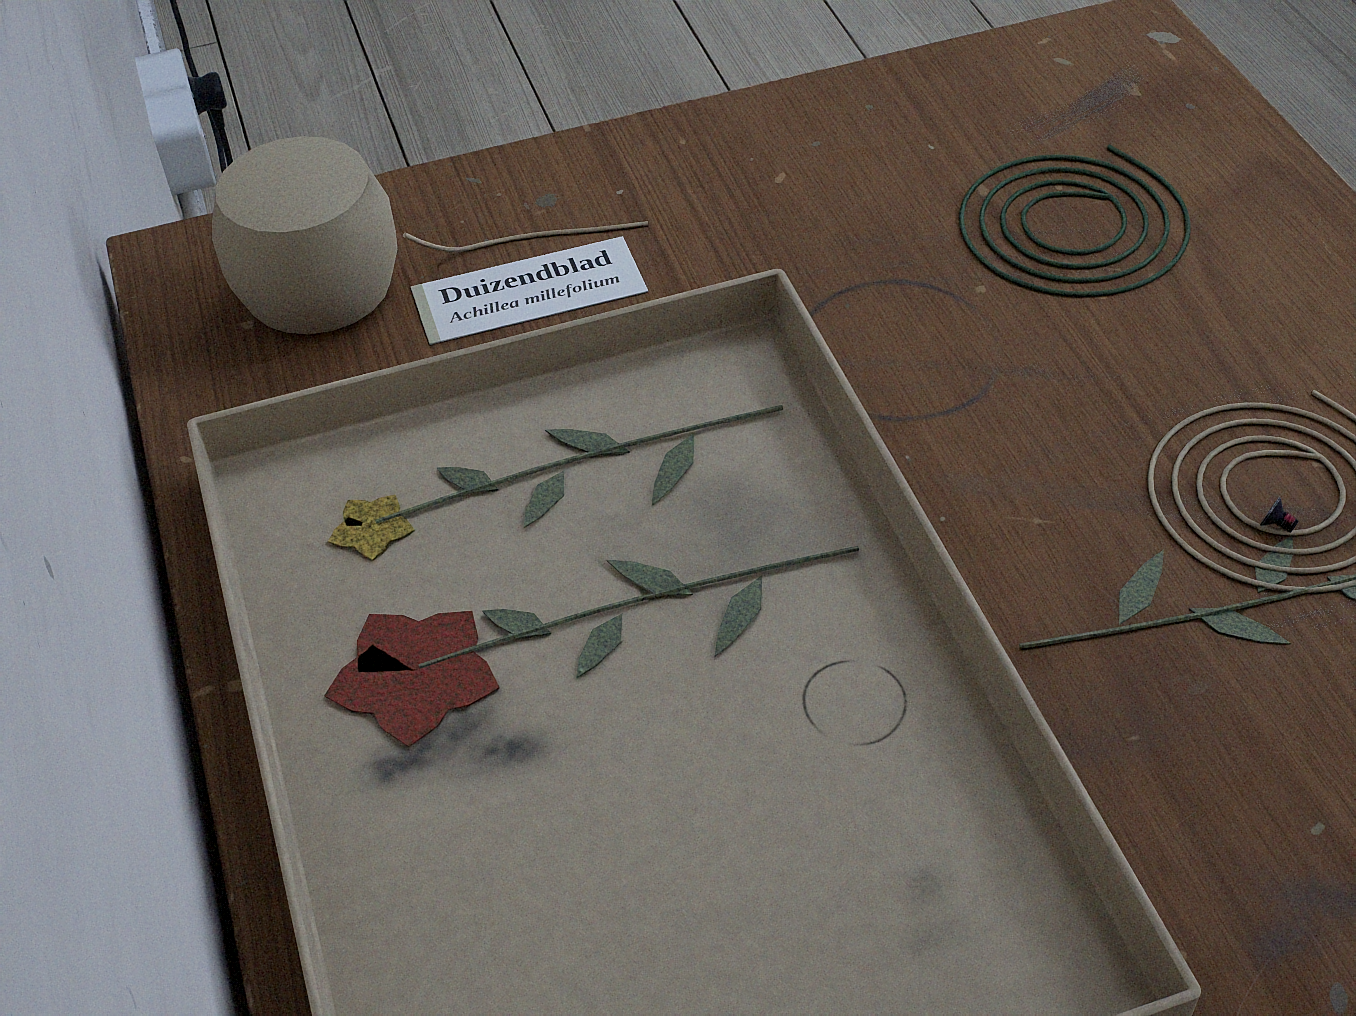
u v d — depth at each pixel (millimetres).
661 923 519
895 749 556
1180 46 803
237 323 706
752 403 660
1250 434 643
